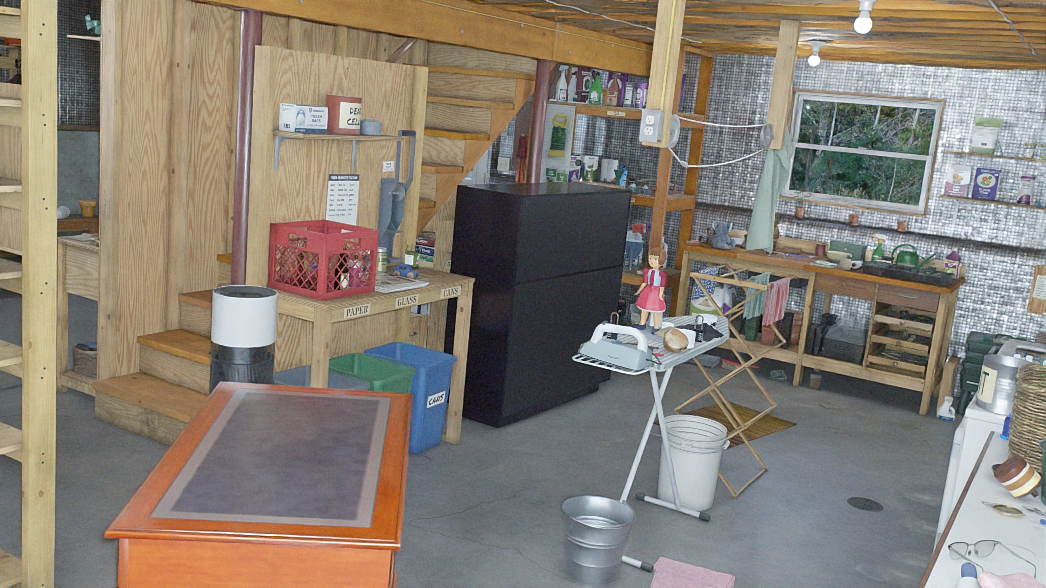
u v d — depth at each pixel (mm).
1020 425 2739
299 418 2922
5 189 2863
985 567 2114
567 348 5693
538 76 6126
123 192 4944
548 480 4665
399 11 4784
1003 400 3192
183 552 2163
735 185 7715
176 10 4994
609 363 3531
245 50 4056
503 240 5103
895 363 6414
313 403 3070
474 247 5217
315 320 4021
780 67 4722
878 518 4595
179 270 5218
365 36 6272
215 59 5288
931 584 2008
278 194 4247
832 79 7240
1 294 7243
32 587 3133
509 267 5098
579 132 8384
